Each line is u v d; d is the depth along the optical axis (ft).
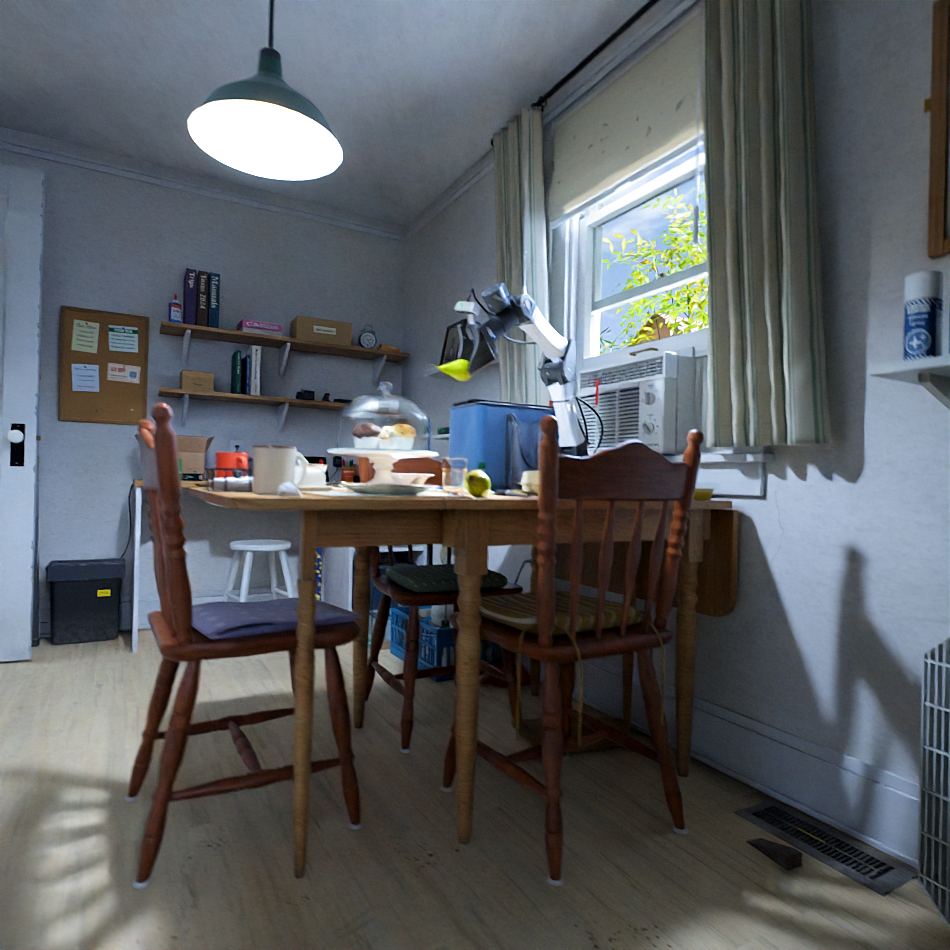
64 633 9.212
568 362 6.079
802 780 4.980
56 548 9.725
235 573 10.368
